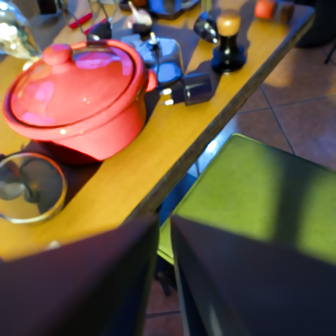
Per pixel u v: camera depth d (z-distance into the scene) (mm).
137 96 383
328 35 1648
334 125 1263
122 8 710
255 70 472
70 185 389
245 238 51
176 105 453
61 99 343
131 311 60
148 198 354
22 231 356
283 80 1512
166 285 720
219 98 445
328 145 1202
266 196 594
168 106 455
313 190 588
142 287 66
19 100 373
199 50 541
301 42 1654
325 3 1875
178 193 1161
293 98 1415
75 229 344
